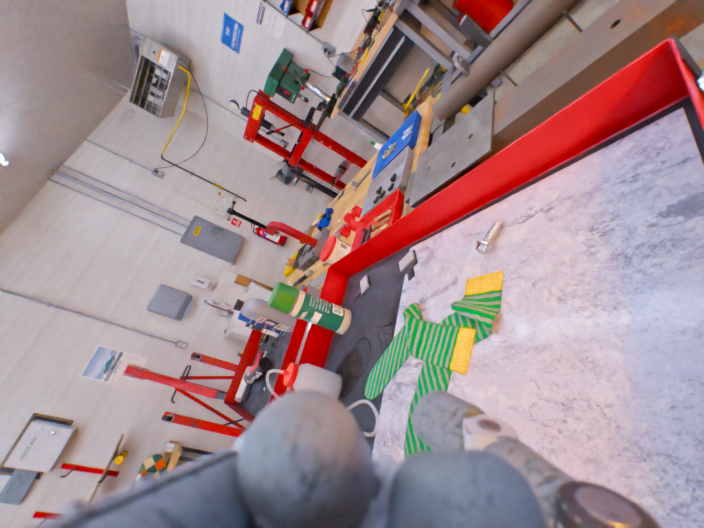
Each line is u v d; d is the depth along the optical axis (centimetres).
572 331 29.8
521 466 8.0
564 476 7.5
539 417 29.2
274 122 389.9
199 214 375.2
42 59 242.9
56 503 253.3
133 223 338.5
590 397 26.3
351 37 280.3
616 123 33.9
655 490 21.0
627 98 31.5
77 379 280.8
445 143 76.6
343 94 259.6
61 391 273.6
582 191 35.1
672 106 30.6
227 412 329.3
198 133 404.7
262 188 426.1
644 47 43.4
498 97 215.2
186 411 312.5
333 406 5.0
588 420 25.8
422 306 52.3
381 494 5.9
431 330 47.0
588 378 27.0
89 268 308.4
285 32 290.6
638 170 30.7
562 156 39.0
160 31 320.4
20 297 278.5
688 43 115.8
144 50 300.0
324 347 79.5
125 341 305.3
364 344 64.4
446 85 108.6
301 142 350.1
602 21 48.2
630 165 31.6
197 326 339.2
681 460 20.5
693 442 20.4
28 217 297.3
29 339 273.4
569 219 35.1
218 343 344.3
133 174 352.8
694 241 24.7
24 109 248.0
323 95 316.1
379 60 229.1
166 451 290.5
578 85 49.6
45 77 253.2
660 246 26.5
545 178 40.6
